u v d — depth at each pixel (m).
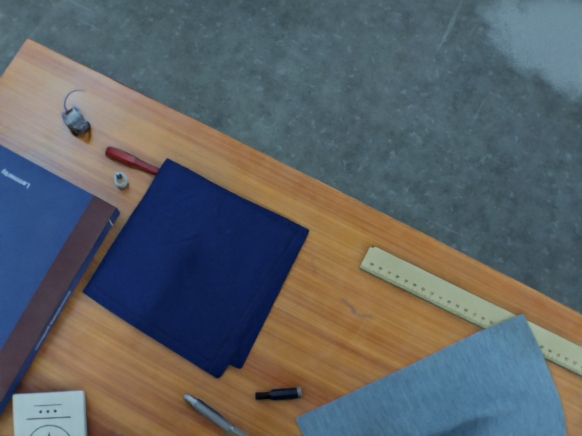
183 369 1.009
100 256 1.047
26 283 1.017
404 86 1.945
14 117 1.100
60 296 1.013
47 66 1.120
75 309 1.029
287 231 1.050
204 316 1.022
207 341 1.013
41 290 1.015
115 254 1.038
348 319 1.024
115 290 1.031
